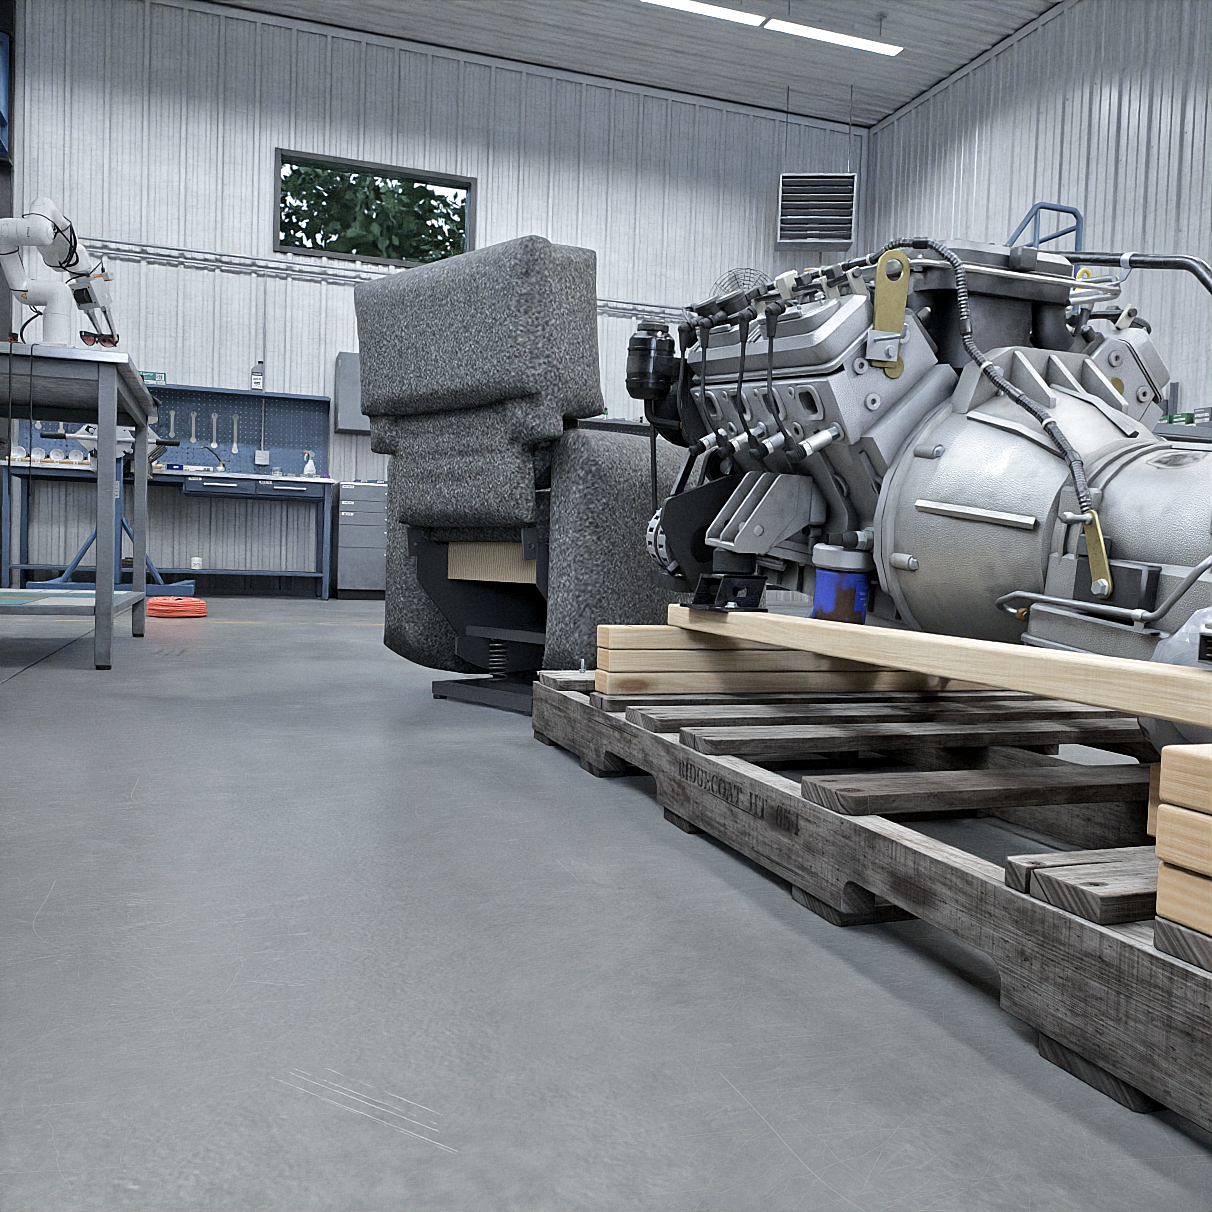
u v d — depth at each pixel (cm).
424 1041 79.0
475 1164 63.2
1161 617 106.5
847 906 105.8
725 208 968.4
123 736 201.2
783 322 150.5
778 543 167.7
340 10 826.0
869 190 1008.0
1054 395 135.4
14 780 161.0
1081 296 160.6
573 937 101.9
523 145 902.8
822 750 142.4
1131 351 156.7
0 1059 74.1
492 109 892.8
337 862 123.9
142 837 131.8
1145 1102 71.7
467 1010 84.7
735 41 852.7
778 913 110.9
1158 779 92.1
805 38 844.1
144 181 808.9
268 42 834.5
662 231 949.0
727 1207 59.8
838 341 144.3
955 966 97.6
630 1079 74.2
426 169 877.4
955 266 142.8
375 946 97.8
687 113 951.3
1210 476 111.6
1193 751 68.3
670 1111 70.1
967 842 142.8
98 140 799.2
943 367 146.2
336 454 866.8
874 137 1004.4
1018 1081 75.8
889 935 105.3
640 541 235.7
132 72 803.9
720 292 970.8
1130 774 122.1
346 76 855.2
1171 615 110.0
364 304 258.4
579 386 228.2
